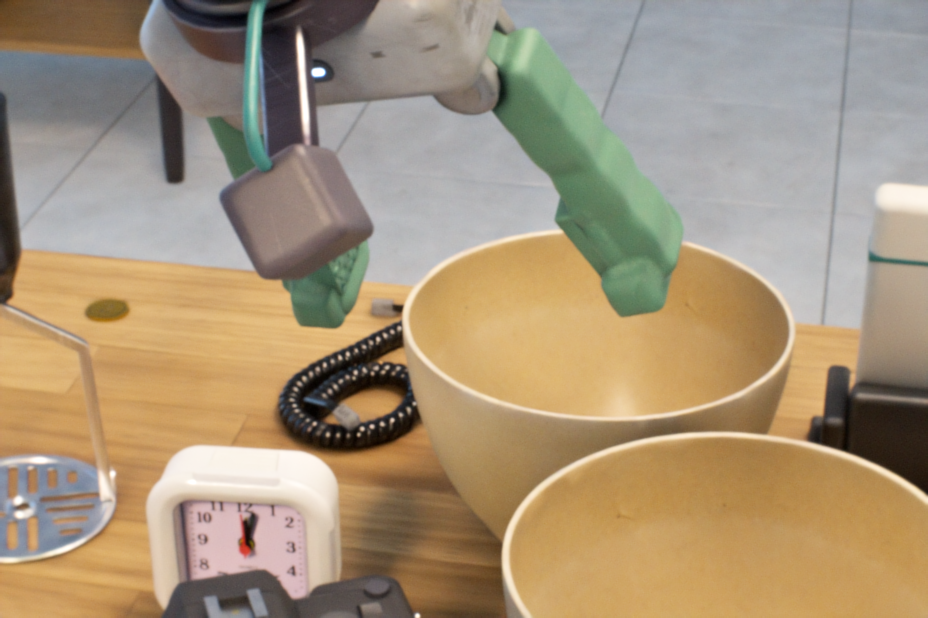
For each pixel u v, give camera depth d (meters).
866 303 0.983
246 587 0.802
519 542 0.795
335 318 0.608
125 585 0.950
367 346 1.127
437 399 0.895
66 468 1.036
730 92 3.882
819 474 0.838
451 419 0.892
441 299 0.982
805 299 3.144
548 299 1.021
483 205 3.438
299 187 0.447
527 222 3.381
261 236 0.450
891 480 0.814
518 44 0.516
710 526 0.857
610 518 0.843
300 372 1.099
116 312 1.182
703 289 1.000
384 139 3.681
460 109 0.522
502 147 3.650
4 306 0.948
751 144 3.666
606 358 1.028
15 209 0.924
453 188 3.497
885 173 3.559
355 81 0.503
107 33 3.494
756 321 0.974
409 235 3.337
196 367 1.130
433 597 0.943
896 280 0.971
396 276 3.210
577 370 1.029
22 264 1.241
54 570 0.960
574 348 1.028
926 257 0.962
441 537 0.986
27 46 3.465
